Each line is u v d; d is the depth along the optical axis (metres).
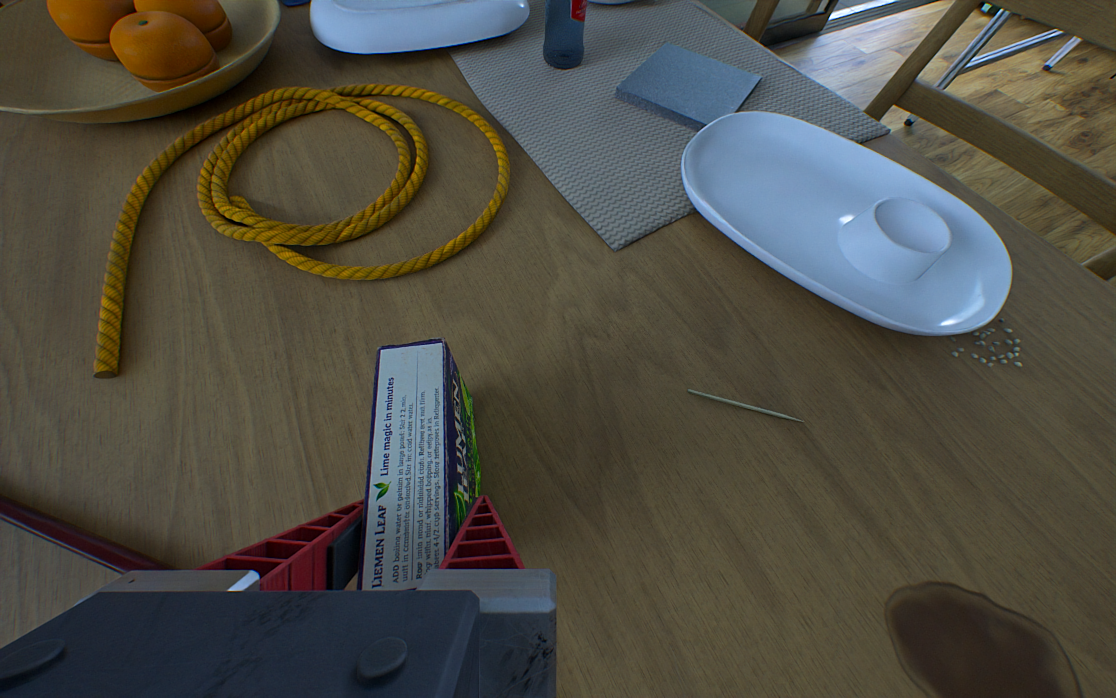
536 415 0.209
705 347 0.233
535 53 0.385
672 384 0.221
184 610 0.060
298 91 0.316
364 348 0.225
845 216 0.278
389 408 0.136
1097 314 0.255
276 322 0.231
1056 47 1.898
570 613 0.168
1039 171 0.540
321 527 0.112
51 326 0.225
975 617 0.172
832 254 0.260
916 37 1.898
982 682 0.161
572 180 0.296
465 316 0.238
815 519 0.189
